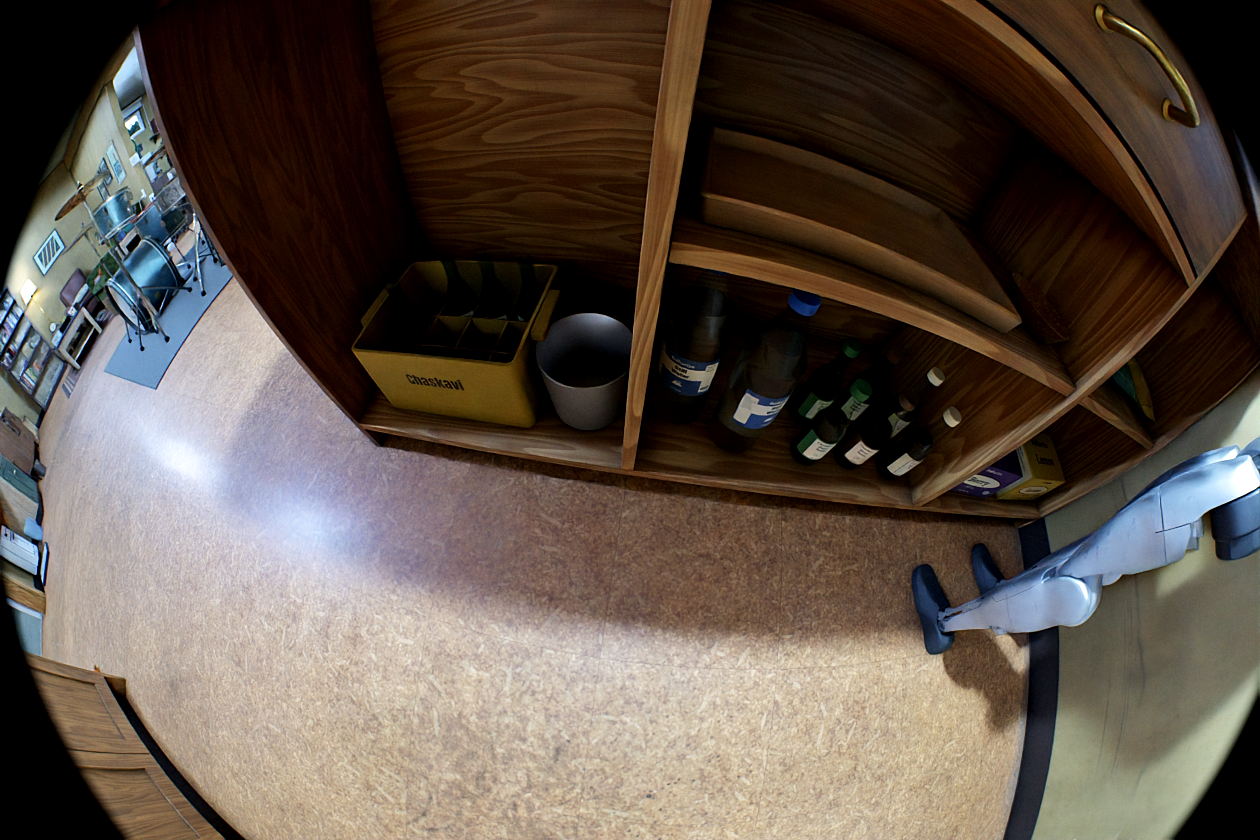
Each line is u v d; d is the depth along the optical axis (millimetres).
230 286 915
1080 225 215
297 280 358
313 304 405
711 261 263
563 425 624
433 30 270
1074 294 256
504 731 455
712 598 603
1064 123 89
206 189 146
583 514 655
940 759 432
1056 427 609
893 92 312
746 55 326
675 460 613
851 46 271
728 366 722
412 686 464
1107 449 430
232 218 204
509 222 626
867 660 555
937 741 456
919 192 443
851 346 503
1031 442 581
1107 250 181
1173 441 233
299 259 348
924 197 448
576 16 287
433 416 606
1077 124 71
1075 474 529
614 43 328
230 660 366
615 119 443
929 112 315
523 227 637
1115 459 403
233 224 210
